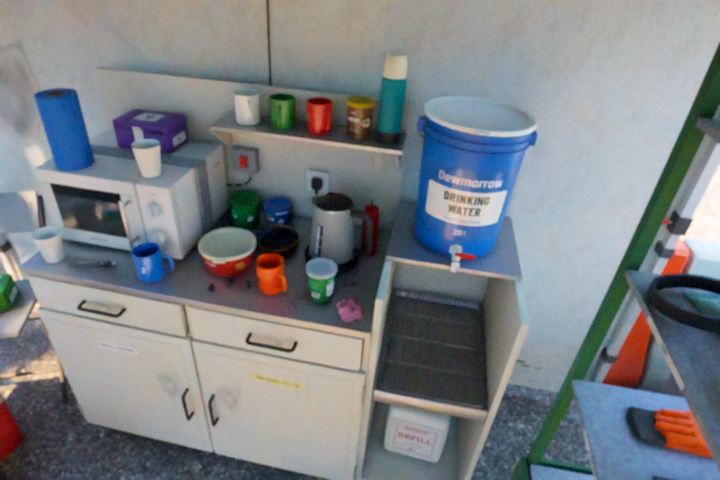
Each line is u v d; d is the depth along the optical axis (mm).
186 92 1545
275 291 1339
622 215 1582
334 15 1410
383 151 1363
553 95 1409
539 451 1265
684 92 1337
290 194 1687
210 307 1297
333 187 1638
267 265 1370
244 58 1535
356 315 1274
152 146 1349
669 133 1406
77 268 1379
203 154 1502
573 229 1639
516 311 1221
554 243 1685
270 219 1610
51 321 1478
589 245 1663
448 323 1707
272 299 1325
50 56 1659
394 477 1682
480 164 1165
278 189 1685
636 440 959
